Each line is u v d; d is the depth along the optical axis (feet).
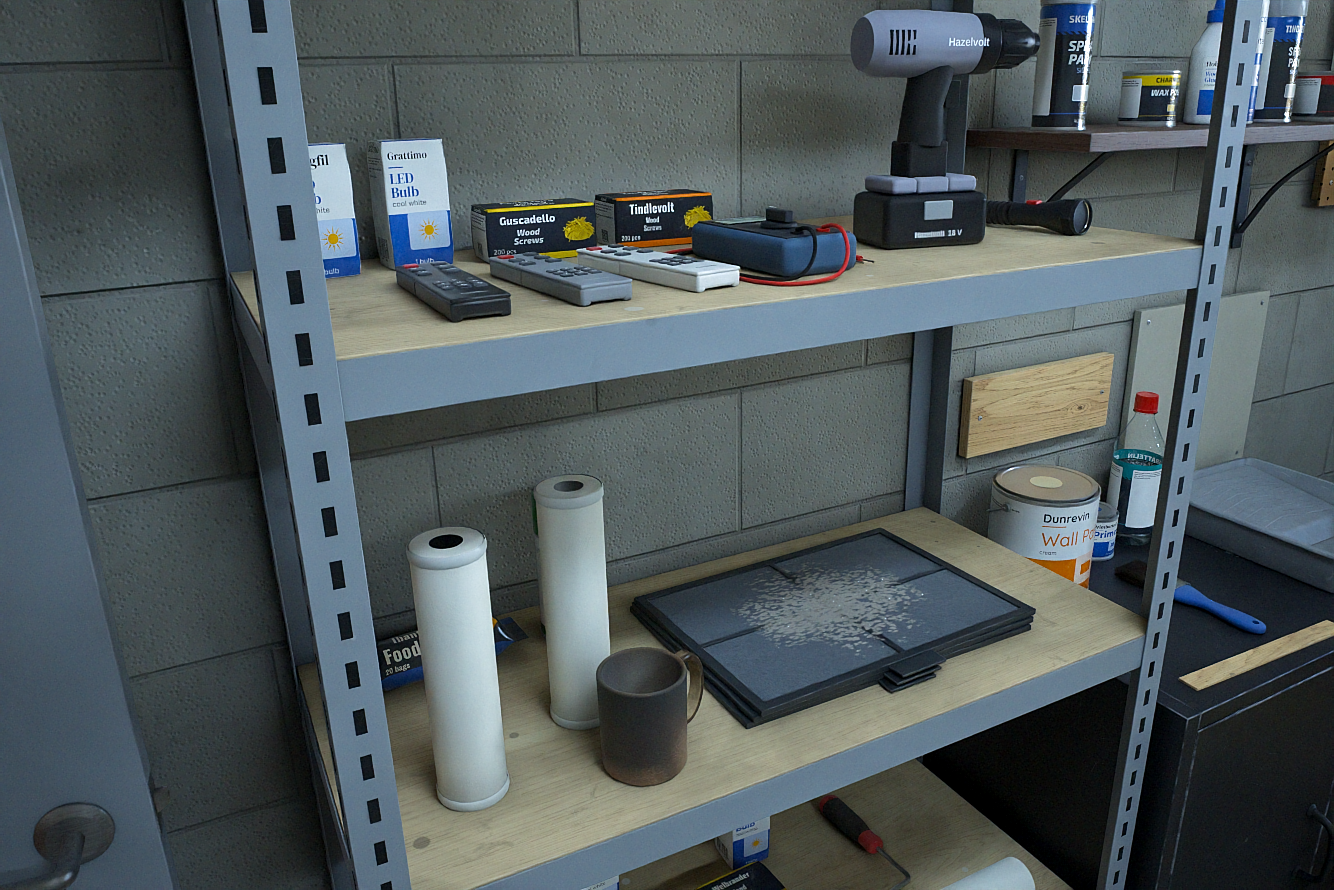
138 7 2.795
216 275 3.091
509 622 3.659
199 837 3.579
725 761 2.984
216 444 3.232
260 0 1.742
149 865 2.907
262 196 1.835
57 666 2.640
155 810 2.885
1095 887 4.288
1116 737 4.048
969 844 4.583
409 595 3.701
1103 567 4.927
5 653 2.577
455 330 2.202
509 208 3.052
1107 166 4.770
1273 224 5.511
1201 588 4.689
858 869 4.455
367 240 3.275
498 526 3.793
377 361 2.029
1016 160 4.467
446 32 3.206
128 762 2.793
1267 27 4.525
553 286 2.520
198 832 3.572
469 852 2.640
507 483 3.760
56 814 2.736
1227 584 4.719
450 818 2.769
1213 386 5.576
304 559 2.065
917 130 3.132
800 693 3.197
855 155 4.075
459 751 2.729
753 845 4.468
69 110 2.788
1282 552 4.760
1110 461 5.409
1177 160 4.992
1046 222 3.458
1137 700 3.691
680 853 4.581
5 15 2.656
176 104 2.909
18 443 2.449
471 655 2.650
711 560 4.316
